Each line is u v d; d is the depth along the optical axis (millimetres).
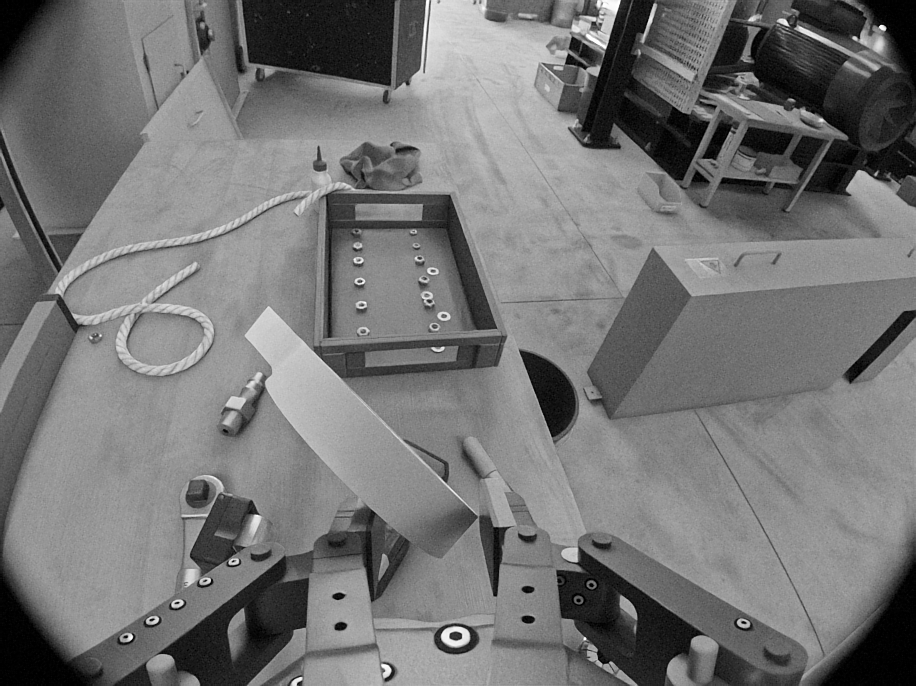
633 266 2127
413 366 494
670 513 1262
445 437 459
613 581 99
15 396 372
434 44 4656
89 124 1552
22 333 411
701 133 2776
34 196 1685
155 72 1609
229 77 2774
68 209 1766
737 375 1438
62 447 391
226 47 2673
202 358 489
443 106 3317
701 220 2562
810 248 1292
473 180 2537
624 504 1269
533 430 477
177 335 507
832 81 2517
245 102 2991
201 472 399
